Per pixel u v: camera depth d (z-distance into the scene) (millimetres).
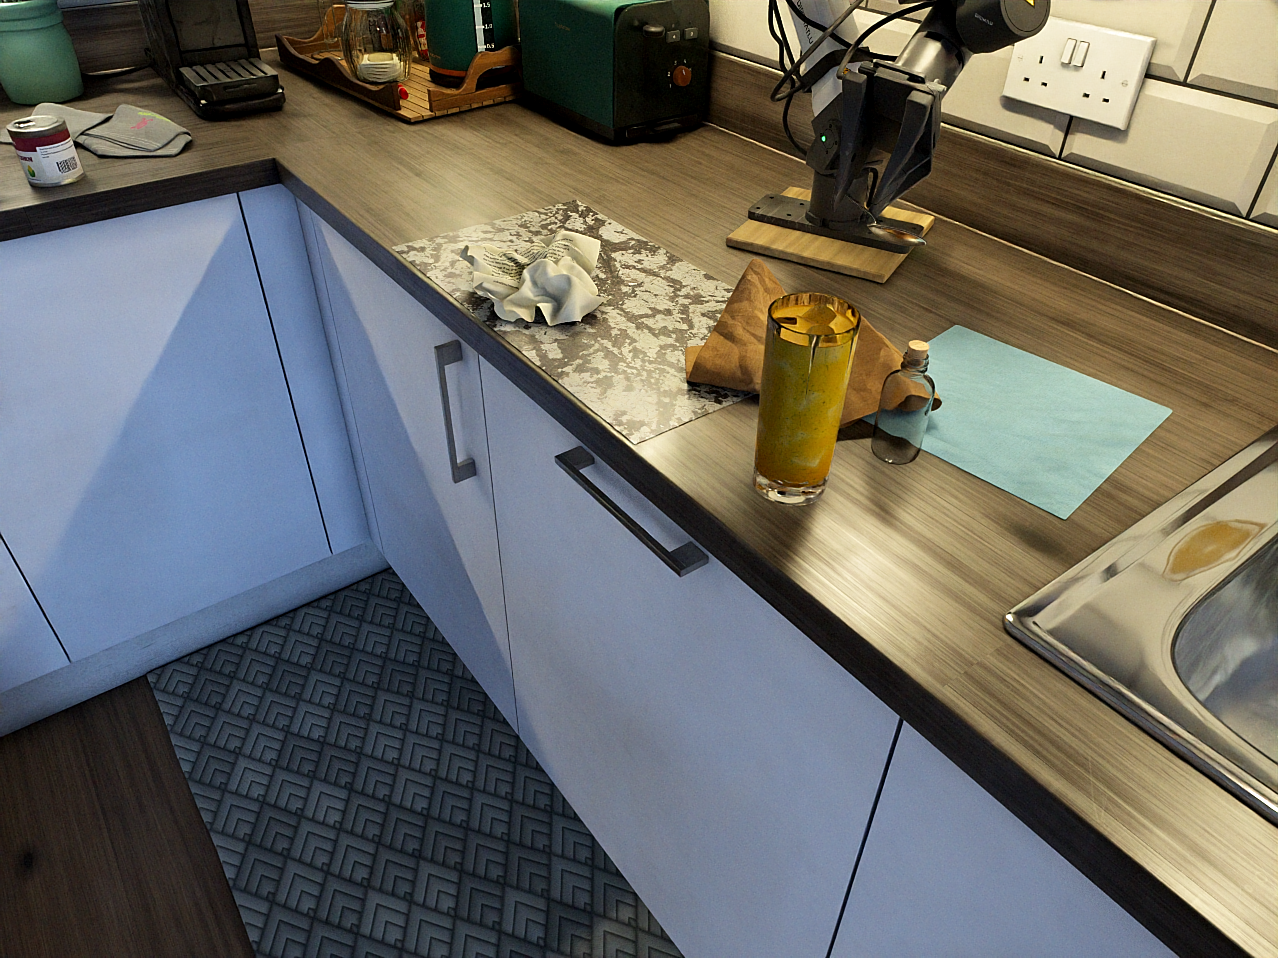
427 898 1373
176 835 1455
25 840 1446
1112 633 601
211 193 1267
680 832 1024
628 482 775
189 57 1460
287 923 1338
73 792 1514
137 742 1592
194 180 1245
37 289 1220
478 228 1101
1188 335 912
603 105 1322
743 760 836
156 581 1549
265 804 1491
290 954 1303
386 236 1082
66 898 1373
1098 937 545
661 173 1258
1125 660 583
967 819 605
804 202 1123
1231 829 487
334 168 1261
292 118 1434
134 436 1399
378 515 1660
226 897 1377
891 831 682
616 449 770
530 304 934
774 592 653
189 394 1418
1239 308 900
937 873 654
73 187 1196
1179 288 939
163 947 1318
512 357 875
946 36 826
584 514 926
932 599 620
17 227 1151
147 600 1557
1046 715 545
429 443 1260
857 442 762
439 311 987
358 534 1758
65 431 1335
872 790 683
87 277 1248
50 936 1328
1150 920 476
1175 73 882
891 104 826
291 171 1252
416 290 1021
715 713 848
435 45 1507
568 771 1283
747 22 1301
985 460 743
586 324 916
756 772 824
